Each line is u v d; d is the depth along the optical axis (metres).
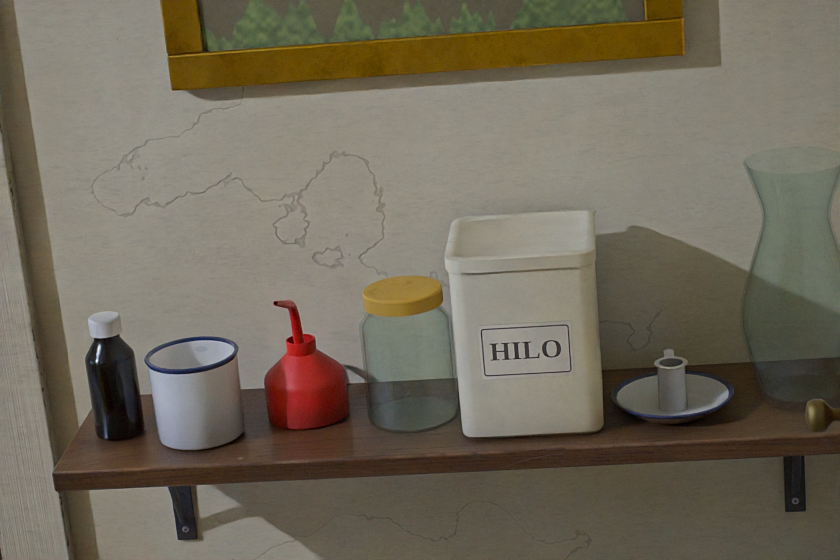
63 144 1.823
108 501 1.939
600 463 1.689
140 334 1.879
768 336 1.830
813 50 1.740
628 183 1.793
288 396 1.765
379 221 1.824
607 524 1.905
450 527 1.919
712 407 1.736
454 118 1.786
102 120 1.813
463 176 1.803
